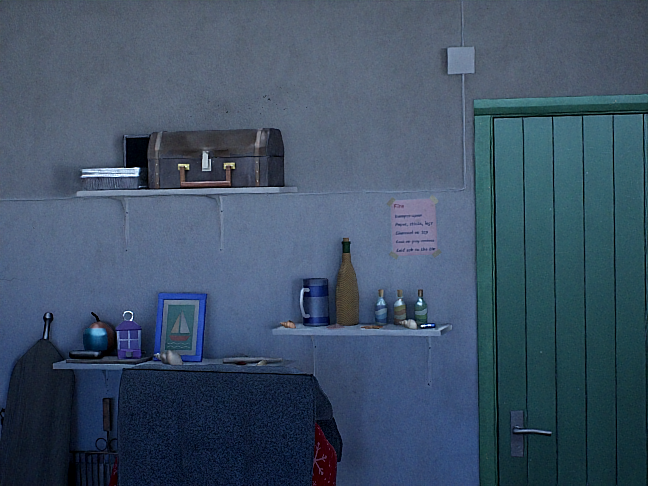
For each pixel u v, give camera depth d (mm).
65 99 4955
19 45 4993
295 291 4768
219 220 4813
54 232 4988
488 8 4558
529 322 4570
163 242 4883
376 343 4703
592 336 4520
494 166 4579
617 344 4500
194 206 4848
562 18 4498
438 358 4651
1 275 5050
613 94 4467
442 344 4645
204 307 4772
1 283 5051
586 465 4543
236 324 4827
